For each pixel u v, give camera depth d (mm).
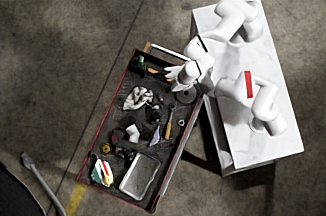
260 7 3421
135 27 4327
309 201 4103
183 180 4146
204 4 4345
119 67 4283
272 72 3359
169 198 4128
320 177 4128
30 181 4166
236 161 3284
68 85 4270
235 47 3386
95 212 4123
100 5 4360
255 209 4103
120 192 3286
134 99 3359
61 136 4212
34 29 4342
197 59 2652
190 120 3353
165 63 3396
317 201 4102
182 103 3358
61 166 4179
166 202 4124
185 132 3343
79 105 4245
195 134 4195
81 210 4127
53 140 4209
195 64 2633
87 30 4332
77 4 4365
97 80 4271
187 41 4303
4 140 4216
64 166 4178
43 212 3388
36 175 4101
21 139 4215
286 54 4273
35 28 4343
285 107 3326
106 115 3358
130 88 3377
